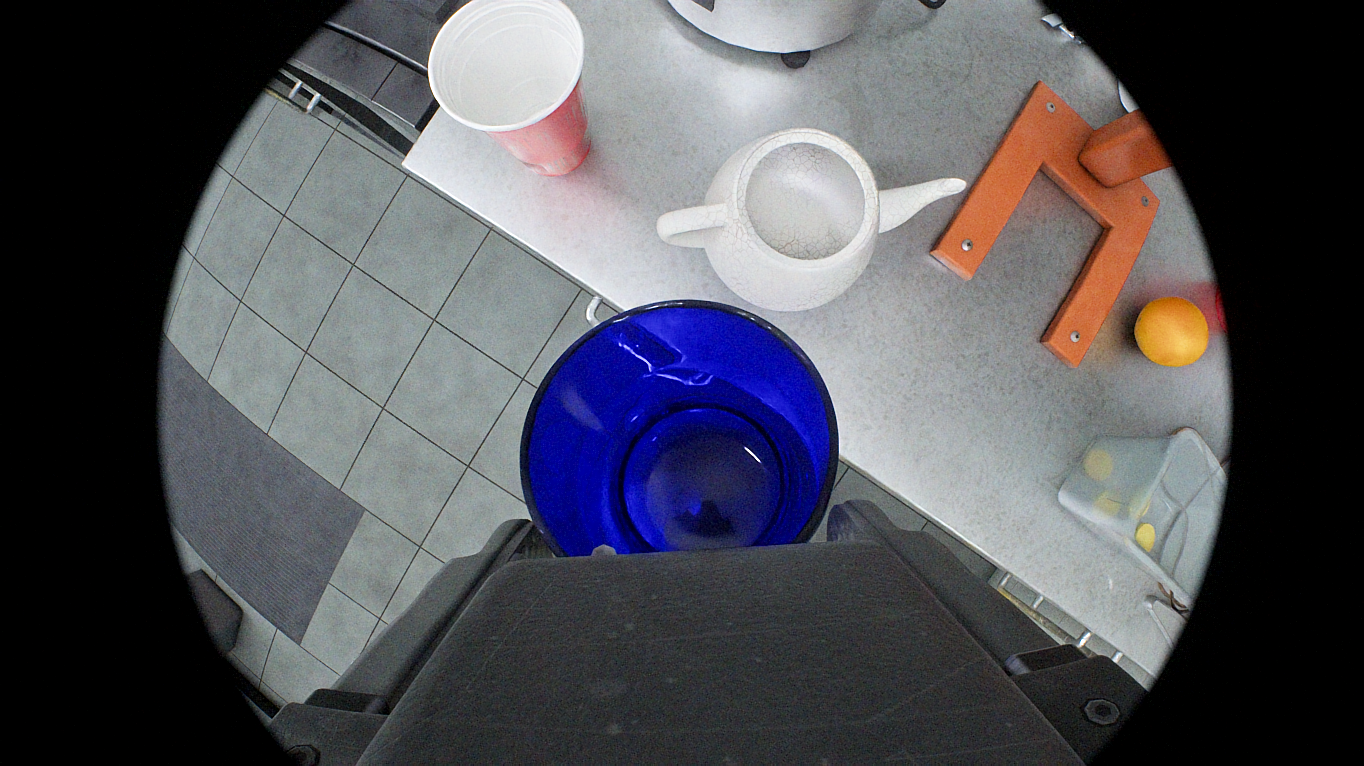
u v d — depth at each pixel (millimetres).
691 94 359
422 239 1226
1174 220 377
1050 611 1104
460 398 1271
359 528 1300
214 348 1236
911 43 358
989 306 381
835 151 292
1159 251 379
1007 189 358
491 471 1292
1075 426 393
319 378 1255
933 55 359
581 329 1260
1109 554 407
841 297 378
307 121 1179
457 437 1281
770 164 352
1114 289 368
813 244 366
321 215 1210
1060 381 389
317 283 1228
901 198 317
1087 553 406
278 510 1283
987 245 362
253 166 1184
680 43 355
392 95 358
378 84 356
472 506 1301
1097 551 406
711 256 333
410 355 1256
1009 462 395
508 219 366
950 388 387
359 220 1215
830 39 336
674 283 374
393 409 1269
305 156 1190
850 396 386
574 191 365
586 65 355
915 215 372
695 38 354
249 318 1231
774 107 362
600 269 371
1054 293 381
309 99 954
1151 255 380
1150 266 381
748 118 362
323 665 1342
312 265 1223
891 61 359
